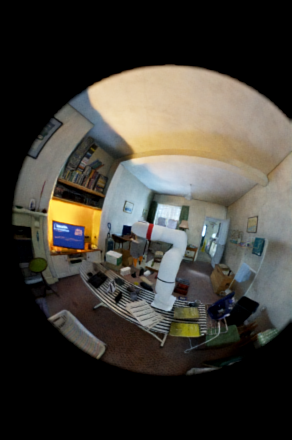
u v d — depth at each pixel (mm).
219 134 637
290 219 300
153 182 3086
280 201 516
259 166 746
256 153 551
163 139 1041
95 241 1505
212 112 297
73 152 464
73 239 801
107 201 1600
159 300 423
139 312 302
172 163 1772
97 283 377
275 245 569
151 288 650
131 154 1493
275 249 545
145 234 442
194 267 3013
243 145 590
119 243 2565
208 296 1304
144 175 2600
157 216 4397
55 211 530
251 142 434
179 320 286
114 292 411
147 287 650
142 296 489
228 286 1328
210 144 920
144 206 3819
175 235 448
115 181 1651
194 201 3950
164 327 214
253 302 382
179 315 322
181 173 2143
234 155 909
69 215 900
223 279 1397
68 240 705
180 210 4205
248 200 1719
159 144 1183
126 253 1169
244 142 524
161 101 244
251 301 426
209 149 1045
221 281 1418
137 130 795
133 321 214
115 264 782
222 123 413
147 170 2258
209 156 1097
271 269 476
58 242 504
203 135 777
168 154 1263
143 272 967
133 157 1456
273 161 386
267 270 558
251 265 1068
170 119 579
